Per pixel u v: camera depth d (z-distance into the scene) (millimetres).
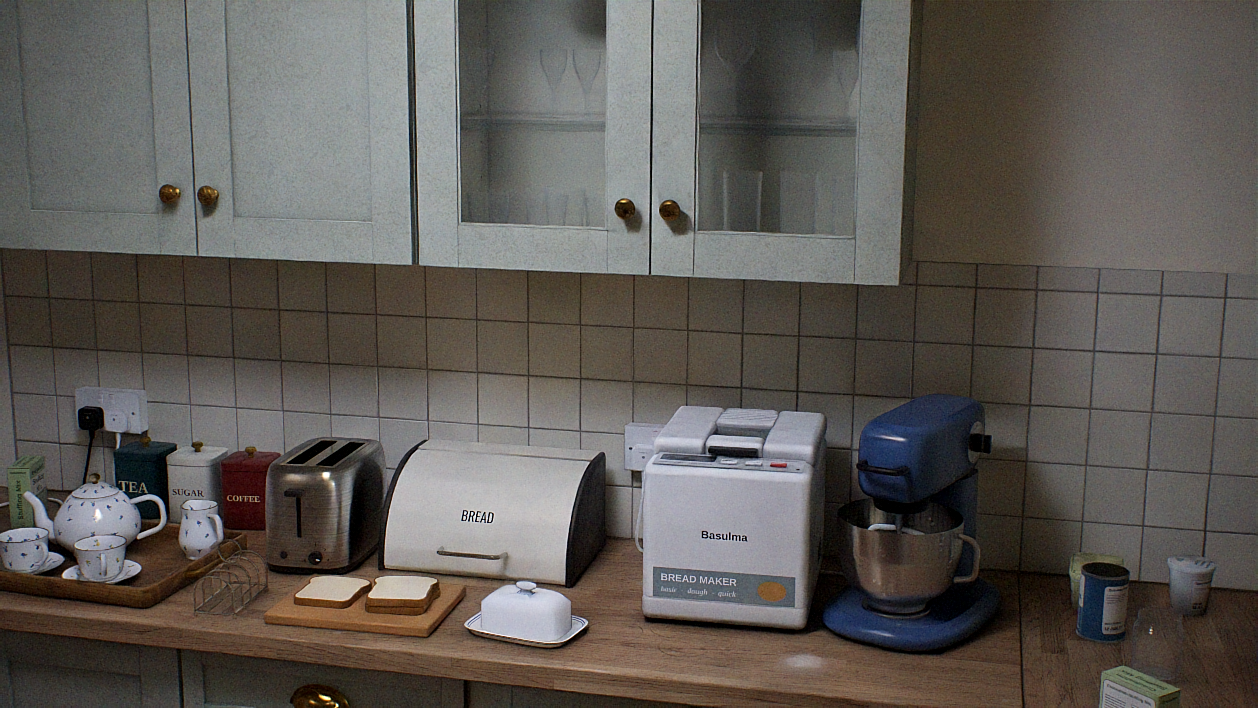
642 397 2786
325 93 2483
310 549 2617
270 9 2478
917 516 2467
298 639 2348
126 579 2587
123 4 2539
